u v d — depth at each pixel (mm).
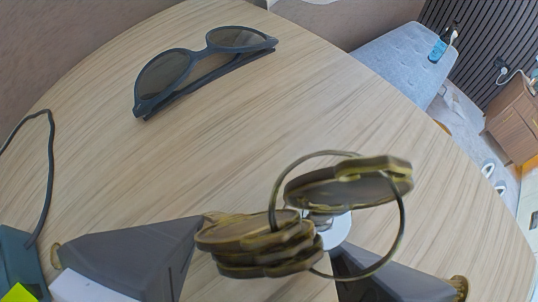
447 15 986
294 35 198
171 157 132
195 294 94
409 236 108
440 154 135
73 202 113
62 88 176
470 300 83
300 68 172
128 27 240
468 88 1195
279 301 94
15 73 123
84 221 107
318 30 595
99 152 133
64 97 167
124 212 113
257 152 134
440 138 142
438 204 117
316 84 163
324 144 137
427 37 803
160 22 226
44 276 81
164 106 144
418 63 673
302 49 186
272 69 171
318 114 149
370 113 151
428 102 590
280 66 173
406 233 109
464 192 120
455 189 122
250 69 171
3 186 109
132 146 135
